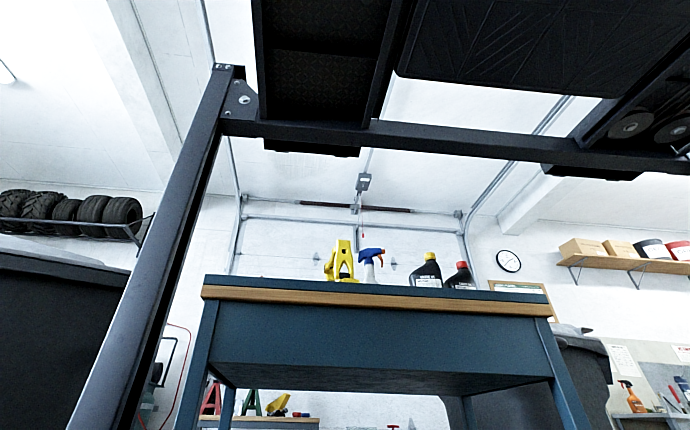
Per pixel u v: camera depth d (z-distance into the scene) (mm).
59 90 2905
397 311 789
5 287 1092
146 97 2586
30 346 1053
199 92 2886
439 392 1057
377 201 4179
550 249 4163
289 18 1147
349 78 1337
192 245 3684
